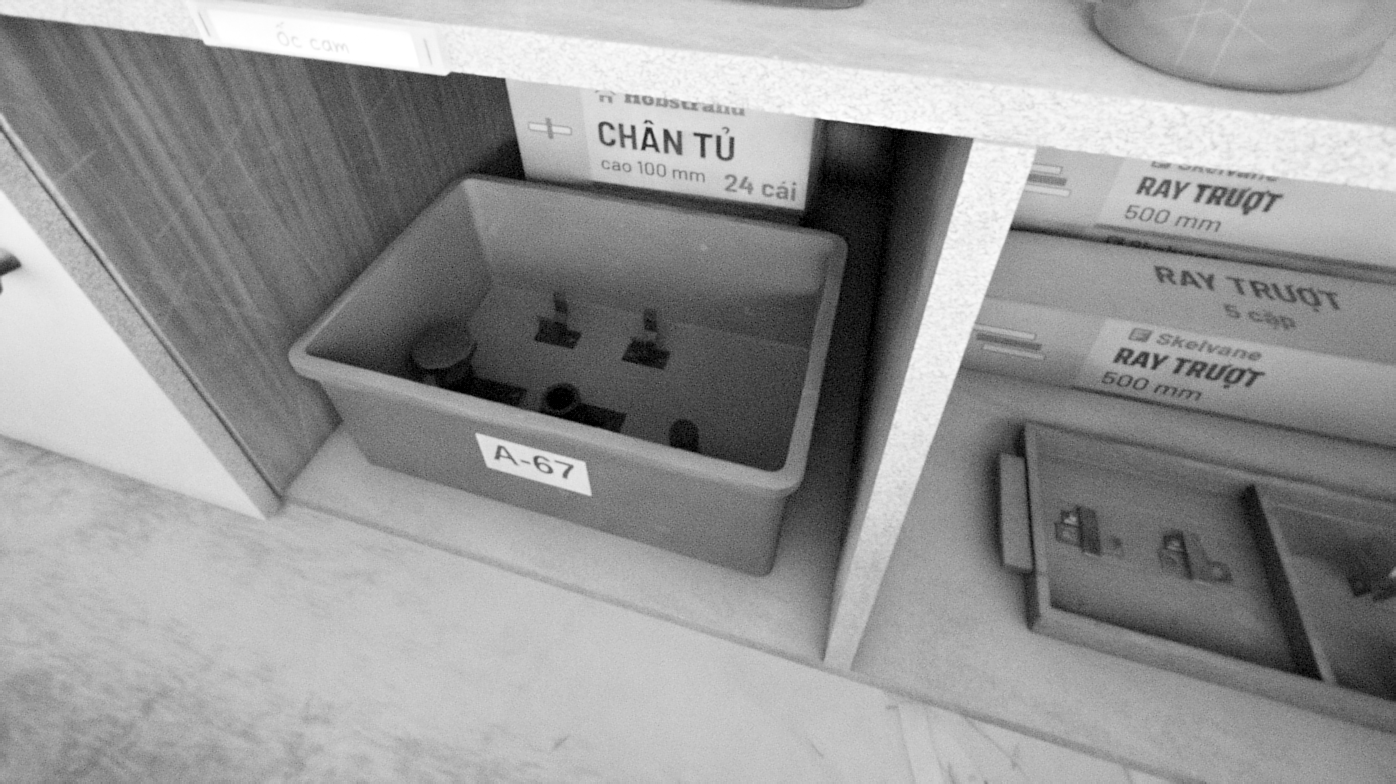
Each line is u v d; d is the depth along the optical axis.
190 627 0.538
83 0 0.294
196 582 0.565
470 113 0.778
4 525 0.607
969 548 0.555
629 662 0.512
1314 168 0.192
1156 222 0.679
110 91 0.412
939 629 0.509
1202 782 0.439
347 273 0.633
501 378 0.693
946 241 0.239
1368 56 0.190
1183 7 0.193
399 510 0.591
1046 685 0.480
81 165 0.404
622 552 0.558
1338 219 0.626
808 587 0.534
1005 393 0.671
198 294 0.492
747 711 0.487
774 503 0.466
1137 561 0.539
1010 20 0.240
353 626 0.536
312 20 0.258
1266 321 0.600
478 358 0.714
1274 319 0.601
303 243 0.577
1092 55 0.217
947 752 0.465
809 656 0.497
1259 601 0.514
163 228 0.459
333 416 0.649
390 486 0.608
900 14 0.246
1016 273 0.653
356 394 0.541
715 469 0.444
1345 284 0.632
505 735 0.480
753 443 0.629
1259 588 0.521
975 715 0.476
